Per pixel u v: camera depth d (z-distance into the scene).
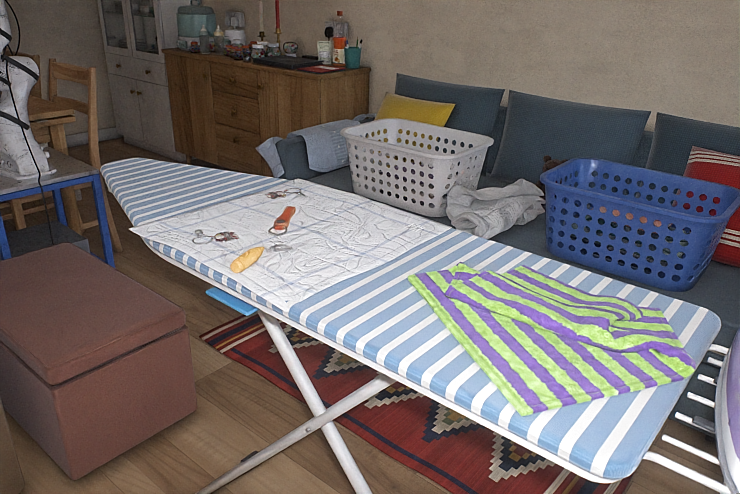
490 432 1.882
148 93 4.299
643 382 0.656
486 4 2.837
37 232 2.409
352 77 3.304
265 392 2.042
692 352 0.718
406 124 2.677
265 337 2.333
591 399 0.632
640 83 2.510
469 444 1.832
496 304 0.771
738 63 2.269
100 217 2.301
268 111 3.428
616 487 1.692
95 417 1.625
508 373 0.664
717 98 2.348
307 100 3.203
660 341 0.689
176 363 1.787
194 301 2.581
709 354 1.741
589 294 0.832
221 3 4.027
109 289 1.842
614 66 2.555
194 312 2.499
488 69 2.931
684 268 1.781
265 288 0.834
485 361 0.684
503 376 0.659
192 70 3.769
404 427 1.893
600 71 2.598
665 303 0.823
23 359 1.582
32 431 1.746
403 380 0.702
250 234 1.001
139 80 4.325
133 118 4.534
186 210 1.093
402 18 3.157
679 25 2.356
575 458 0.569
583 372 0.669
